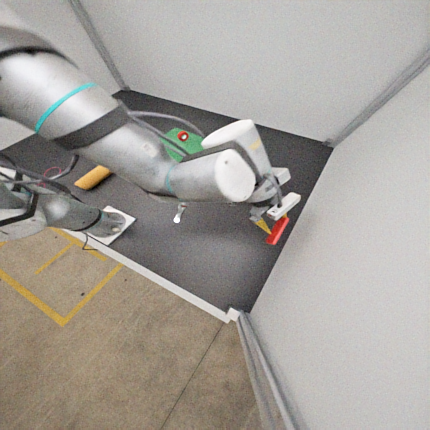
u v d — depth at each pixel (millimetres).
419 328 157
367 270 246
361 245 288
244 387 975
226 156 188
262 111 935
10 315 1158
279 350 305
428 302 163
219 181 186
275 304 421
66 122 153
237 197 209
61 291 1234
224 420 910
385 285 210
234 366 1022
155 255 620
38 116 145
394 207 276
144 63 983
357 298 232
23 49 120
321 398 193
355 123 752
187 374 1004
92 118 160
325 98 739
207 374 1004
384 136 470
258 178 265
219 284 569
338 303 255
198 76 909
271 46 654
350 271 273
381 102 642
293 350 275
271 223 686
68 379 994
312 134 932
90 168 843
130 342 1082
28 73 126
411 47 510
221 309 532
